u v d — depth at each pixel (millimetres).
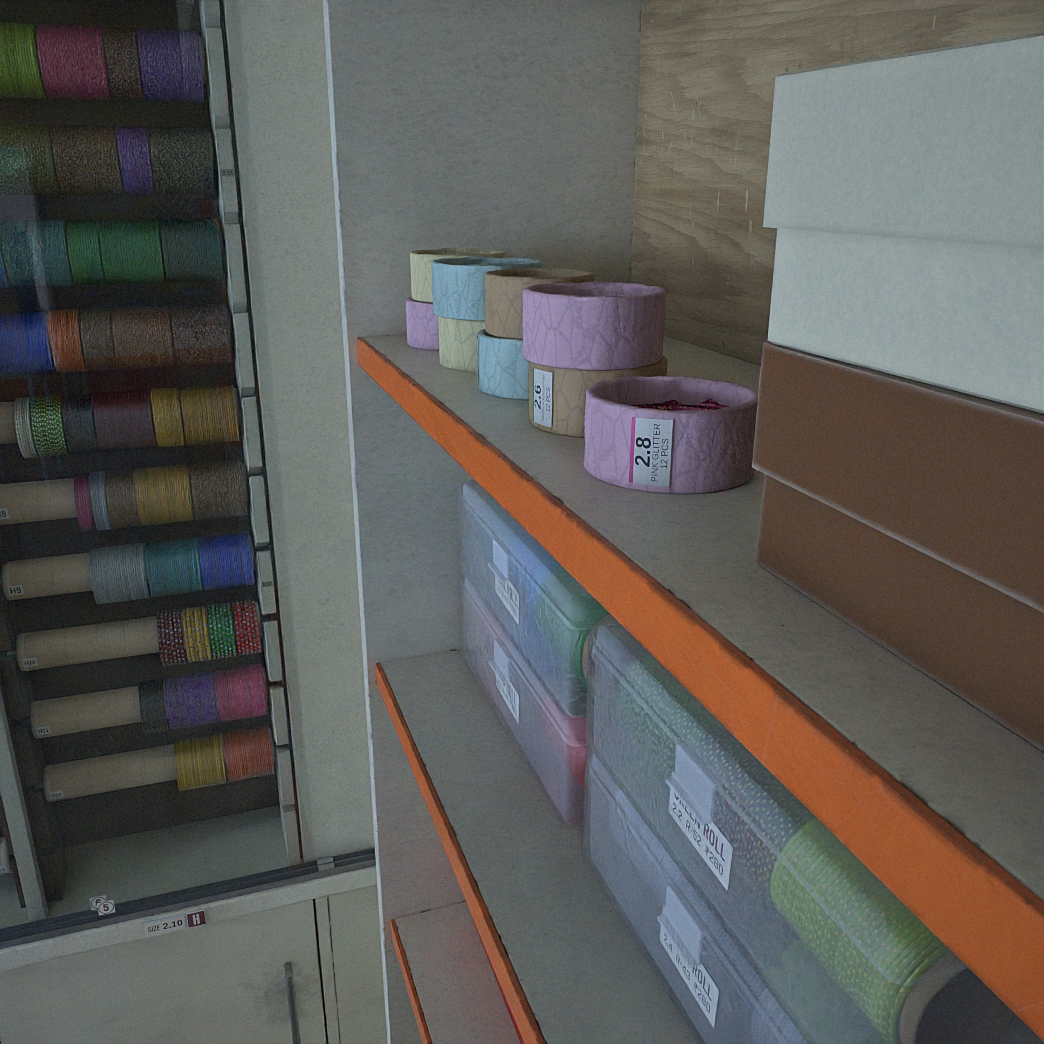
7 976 1257
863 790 196
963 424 207
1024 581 196
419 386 552
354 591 1241
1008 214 187
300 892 1320
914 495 224
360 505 770
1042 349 186
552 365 434
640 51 725
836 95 227
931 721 212
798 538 275
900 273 219
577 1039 461
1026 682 202
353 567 1229
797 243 252
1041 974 157
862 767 196
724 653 245
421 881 914
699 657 258
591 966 504
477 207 723
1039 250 184
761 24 577
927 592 227
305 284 1096
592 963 506
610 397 407
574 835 605
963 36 433
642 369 436
